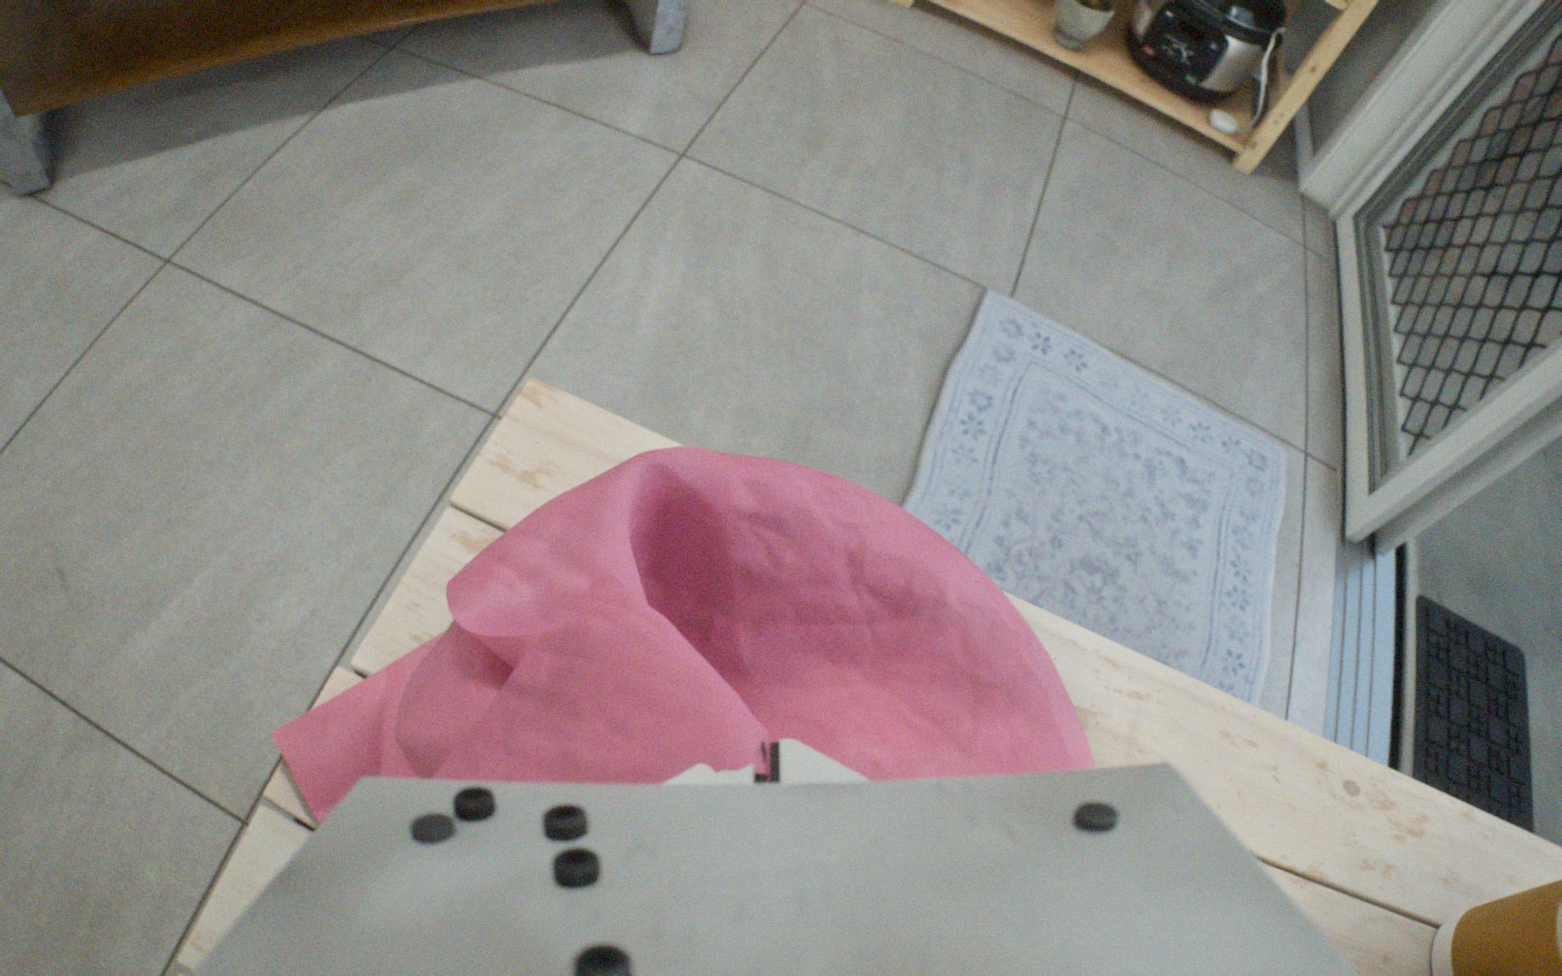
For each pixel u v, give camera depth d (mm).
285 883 103
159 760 921
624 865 112
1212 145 1946
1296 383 1615
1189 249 1726
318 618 1047
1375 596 1410
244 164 1347
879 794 130
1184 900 98
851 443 1327
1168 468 1430
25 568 976
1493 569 1522
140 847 871
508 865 111
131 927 829
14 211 1212
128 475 1067
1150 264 1672
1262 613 1331
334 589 1068
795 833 120
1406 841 367
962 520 1297
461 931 96
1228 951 88
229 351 1185
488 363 1264
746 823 123
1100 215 1708
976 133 1744
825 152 1617
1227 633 1305
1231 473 1457
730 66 1687
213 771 933
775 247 1478
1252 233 1813
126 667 958
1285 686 1290
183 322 1189
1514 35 1389
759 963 92
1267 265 1771
